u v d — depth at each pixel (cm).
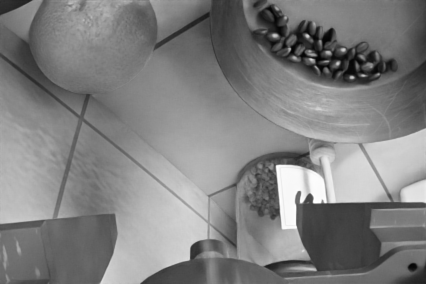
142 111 35.0
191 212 40.0
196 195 41.5
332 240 17.3
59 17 21.8
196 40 29.3
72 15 21.8
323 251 18.3
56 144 29.2
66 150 29.8
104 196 31.6
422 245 12.9
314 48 28.8
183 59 30.7
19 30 28.4
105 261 20.2
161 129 36.6
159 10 27.3
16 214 25.1
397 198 41.7
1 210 24.3
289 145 37.3
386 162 37.9
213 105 34.3
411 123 29.5
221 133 36.7
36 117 28.3
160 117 35.5
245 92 28.7
